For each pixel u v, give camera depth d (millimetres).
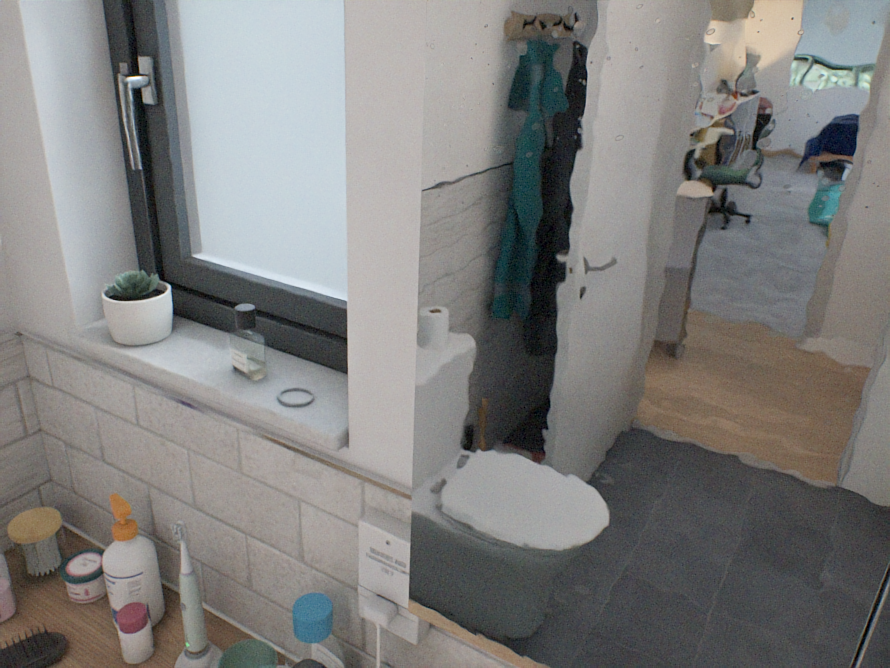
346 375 978
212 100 988
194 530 1084
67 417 1164
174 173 1052
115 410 1083
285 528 967
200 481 1031
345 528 903
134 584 1044
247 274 1057
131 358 1000
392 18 646
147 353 1008
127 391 1050
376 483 843
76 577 1108
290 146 946
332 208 945
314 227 971
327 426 861
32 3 913
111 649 1055
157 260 1123
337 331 986
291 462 914
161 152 1045
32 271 1087
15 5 903
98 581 1128
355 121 702
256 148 977
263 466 945
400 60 656
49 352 1125
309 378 965
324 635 860
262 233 1024
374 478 845
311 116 912
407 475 827
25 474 1224
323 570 954
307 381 958
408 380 779
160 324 1030
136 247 1128
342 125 893
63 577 1109
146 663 1036
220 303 1077
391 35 652
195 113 1013
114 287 1014
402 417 801
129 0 979
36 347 1140
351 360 812
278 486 943
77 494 1238
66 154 999
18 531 1132
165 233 1100
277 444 912
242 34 925
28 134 978
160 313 1023
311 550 953
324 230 964
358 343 798
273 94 931
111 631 1084
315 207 959
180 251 1098
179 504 1081
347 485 875
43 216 1024
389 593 853
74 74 982
